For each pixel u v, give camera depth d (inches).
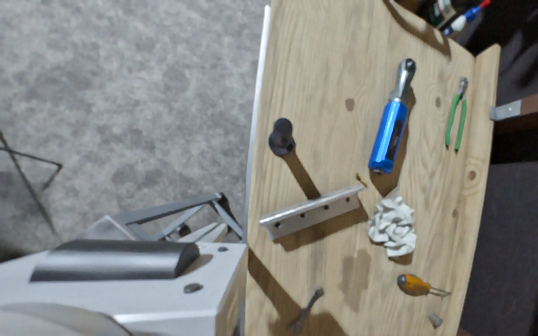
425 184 13.53
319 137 10.06
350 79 10.38
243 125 40.18
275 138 7.42
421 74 12.38
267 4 38.84
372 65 10.83
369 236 12.03
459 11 12.48
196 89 35.80
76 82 28.38
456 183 14.99
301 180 9.94
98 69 29.34
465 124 14.76
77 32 27.62
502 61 15.61
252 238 9.27
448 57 13.28
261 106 8.76
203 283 2.73
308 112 9.68
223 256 3.83
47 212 28.59
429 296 15.29
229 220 34.17
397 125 9.91
